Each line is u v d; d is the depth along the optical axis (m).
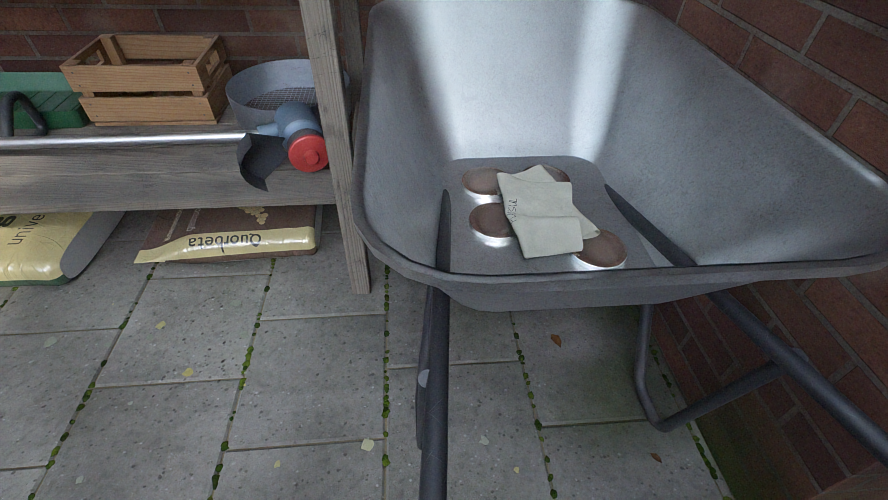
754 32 0.716
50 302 1.079
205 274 1.154
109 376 0.943
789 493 0.687
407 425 0.880
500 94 0.995
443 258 0.693
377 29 0.869
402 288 1.134
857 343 0.573
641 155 0.864
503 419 0.893
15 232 1.112
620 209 0.845
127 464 0.819
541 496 0.794
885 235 0.462
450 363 0.985
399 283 1.146
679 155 0.778
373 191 0.516
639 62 0.939
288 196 0.910
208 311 1.069
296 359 0.980
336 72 0.730
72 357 0.974
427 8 0.996
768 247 0.593
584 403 0.921
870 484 0.622
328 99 0.760
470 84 0.992
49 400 0.904
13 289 1.104
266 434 0.862
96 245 1.191
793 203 0.586
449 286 0.396
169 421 0.876
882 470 0.582
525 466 0.830
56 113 1.038
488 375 0.962
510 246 0.771
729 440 0.805
